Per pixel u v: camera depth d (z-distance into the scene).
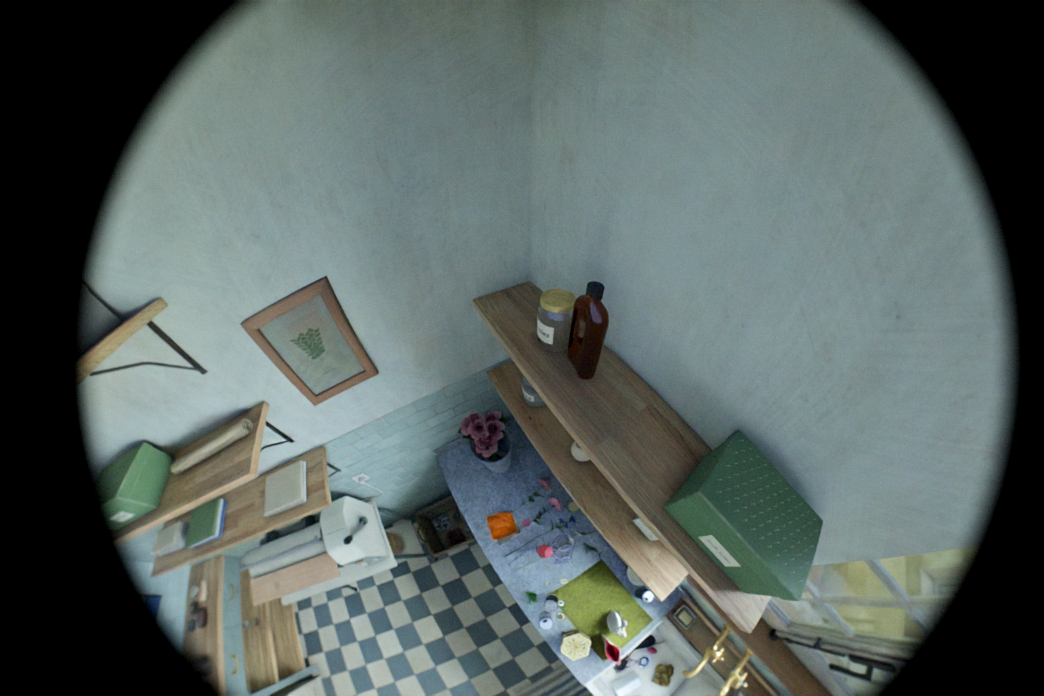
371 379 0.684
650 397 0.503
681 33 0.113
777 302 0.225
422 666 0.687
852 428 0.151
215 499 0.305
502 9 0.183
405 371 0.763
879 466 0.113
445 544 1.451
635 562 0.505
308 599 0.766
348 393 0.646
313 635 0.577
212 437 0.274
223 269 0.205
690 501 0.268
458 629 0.962
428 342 0.755
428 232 0.527
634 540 0.555
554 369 0.549
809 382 0.207
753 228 0.214
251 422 0.351
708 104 0.162
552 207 0.560
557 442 0.795
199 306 0.187
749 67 0.095
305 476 0.548
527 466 1.198
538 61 0.301
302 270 0.356
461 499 1.037
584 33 0.194
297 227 0.294
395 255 0.510
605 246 0.478
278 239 0.275
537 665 0.810
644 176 0.316
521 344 0.600
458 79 0.282
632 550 0.533
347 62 0.145
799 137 0.105
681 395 0.456
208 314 0.210
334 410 0.636
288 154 0.193
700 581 0.235
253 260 0.252
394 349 0.683
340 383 0.593
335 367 0.558
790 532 0.177
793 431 0.242
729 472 0.262
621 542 0.554
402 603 1.019
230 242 0.194
